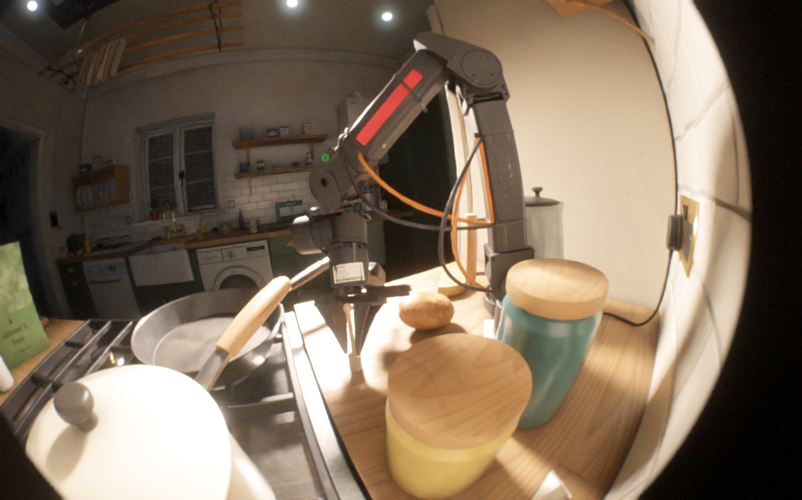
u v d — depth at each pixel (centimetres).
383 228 270.7
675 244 8.3
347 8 152.7
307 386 26.9
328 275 188.0
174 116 180.1
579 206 33.5
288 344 31.9
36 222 67.9
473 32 48.9
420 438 8.1
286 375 29.2
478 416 7.7
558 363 10.8
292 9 144.8
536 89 37.8
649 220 17.0
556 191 38.9
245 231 183.9
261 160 203.2
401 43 214.9
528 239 30.5
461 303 42.5
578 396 11.8
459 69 21.8
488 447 6.8
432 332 34.9
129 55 118.5
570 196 35.5
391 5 149.3
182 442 5.6
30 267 88.9
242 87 203.4
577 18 19.8
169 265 139.0
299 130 229.1
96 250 117.6
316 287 186.0
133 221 170.8
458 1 48.5
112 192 158.4
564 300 11.2
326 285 187.9
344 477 12.6
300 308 49.0
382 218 199.4
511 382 9.2
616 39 13.7
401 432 9.6
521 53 37.9
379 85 257.0
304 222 35.4
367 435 17.1
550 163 39.4
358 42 211.6
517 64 40.3
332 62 234.5
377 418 19.4
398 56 245.2
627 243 22.2
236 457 7.2
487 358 12.0
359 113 220.0
